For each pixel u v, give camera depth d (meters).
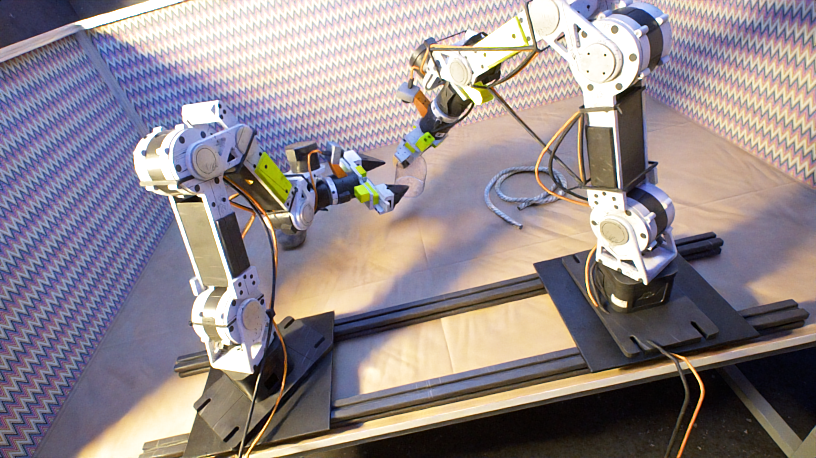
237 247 0.577
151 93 1.184
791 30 0.750
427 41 0.723
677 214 0.812
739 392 1.067
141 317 0.950
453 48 0.619
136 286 1.053
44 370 0.774
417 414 0.617
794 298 0.622
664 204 0.539
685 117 1.075
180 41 1.112
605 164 0.521
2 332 0.718
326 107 1.255
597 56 0.451
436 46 0.652
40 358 0.772
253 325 0.600
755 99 0.859
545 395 0.605
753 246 0.712
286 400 0.646
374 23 1.130
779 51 0.782
